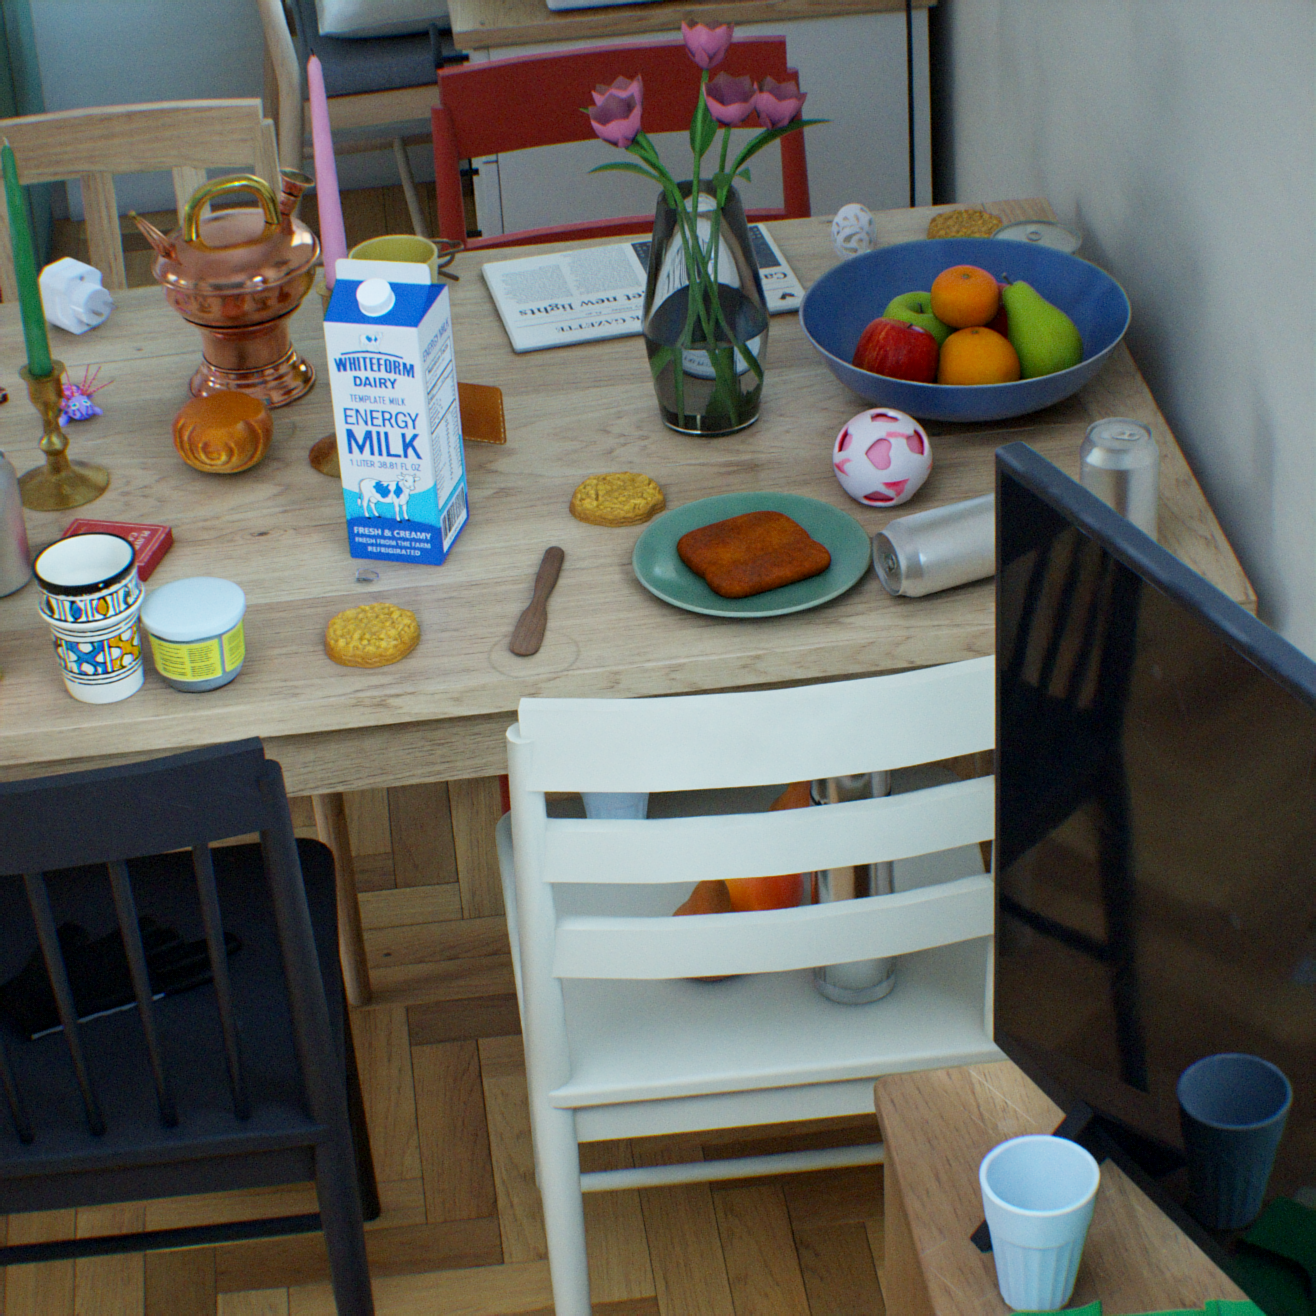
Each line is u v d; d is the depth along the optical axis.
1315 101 2.441
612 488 2.865
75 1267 3.166
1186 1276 1.947
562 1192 2.709
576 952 2.568
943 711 2.433
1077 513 1.775
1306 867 1.664
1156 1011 1.856
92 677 2.621
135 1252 3.180
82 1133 2.641
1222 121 2.725
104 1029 2.755
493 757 2.736
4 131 3.409
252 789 2.404
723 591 2.701
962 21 3.868
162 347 3.171
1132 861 1.831
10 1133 2.644
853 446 2.794
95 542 2.637
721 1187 3.222
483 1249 3.163
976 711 2.442
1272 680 1.643
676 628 2.690
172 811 2.392
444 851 3.725
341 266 2.705
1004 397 2.851
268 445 2.930
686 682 2.659
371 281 2.687
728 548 2.741
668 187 2.831
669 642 2.672
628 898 2.875
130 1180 2.659
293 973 2.528
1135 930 1.851
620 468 2.918
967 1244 1.984
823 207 4.040
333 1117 2.638
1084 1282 1.949
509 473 2.922
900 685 2.412
